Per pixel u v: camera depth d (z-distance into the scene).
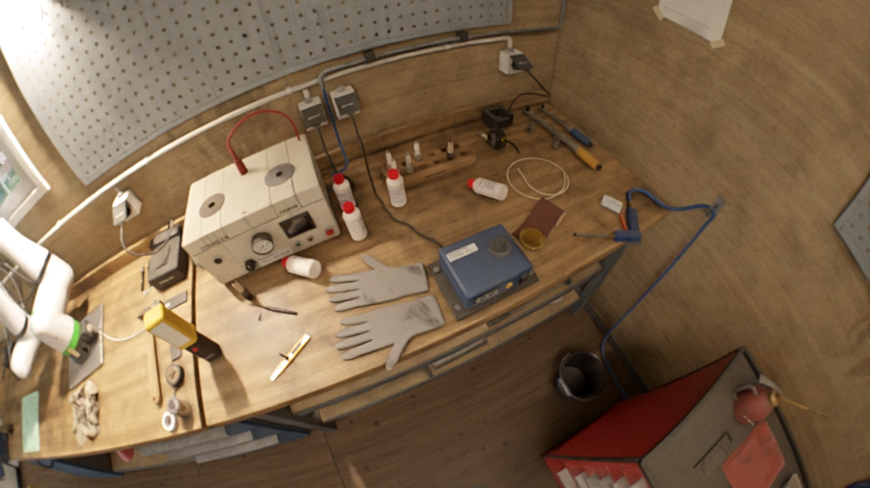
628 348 1.298
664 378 1.083
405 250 0.802
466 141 1.055
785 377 0.486
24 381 0.482
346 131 0.974
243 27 0.578
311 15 0.638
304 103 0.814
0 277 0.434
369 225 0.859
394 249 0.806
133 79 0.499
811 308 0.402
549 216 0.792
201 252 0.648
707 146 0.643
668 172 0.817
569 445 0.919
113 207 0.651
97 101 0.464
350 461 1.196
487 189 0.847
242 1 0.527
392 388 1.240
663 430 0.467
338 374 0.621
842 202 0.275
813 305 0.395
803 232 0.410
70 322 0.561
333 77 0.796
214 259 0.675
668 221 0.885
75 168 0.522
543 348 1.466
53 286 0.518
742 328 0.662
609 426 0.819
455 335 0.684
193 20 0.494
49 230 0.560
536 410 1.288
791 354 0.469
